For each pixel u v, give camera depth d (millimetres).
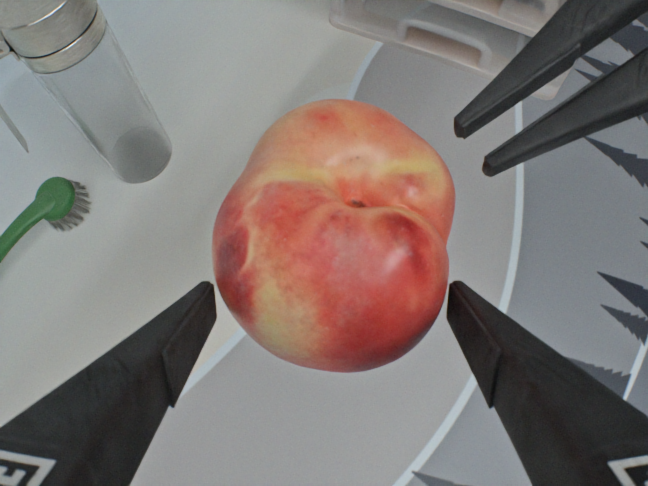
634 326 373
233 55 484
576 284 389
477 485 334
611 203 415
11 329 385
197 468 344
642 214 410
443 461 342
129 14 514
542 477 79
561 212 413
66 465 67
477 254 401
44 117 465
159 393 106
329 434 352
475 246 403
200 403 362
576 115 136
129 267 403
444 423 353
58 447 70
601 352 367
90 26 268
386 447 348
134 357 103
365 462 344
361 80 468
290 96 462
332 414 358
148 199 426
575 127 136
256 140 445
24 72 490
